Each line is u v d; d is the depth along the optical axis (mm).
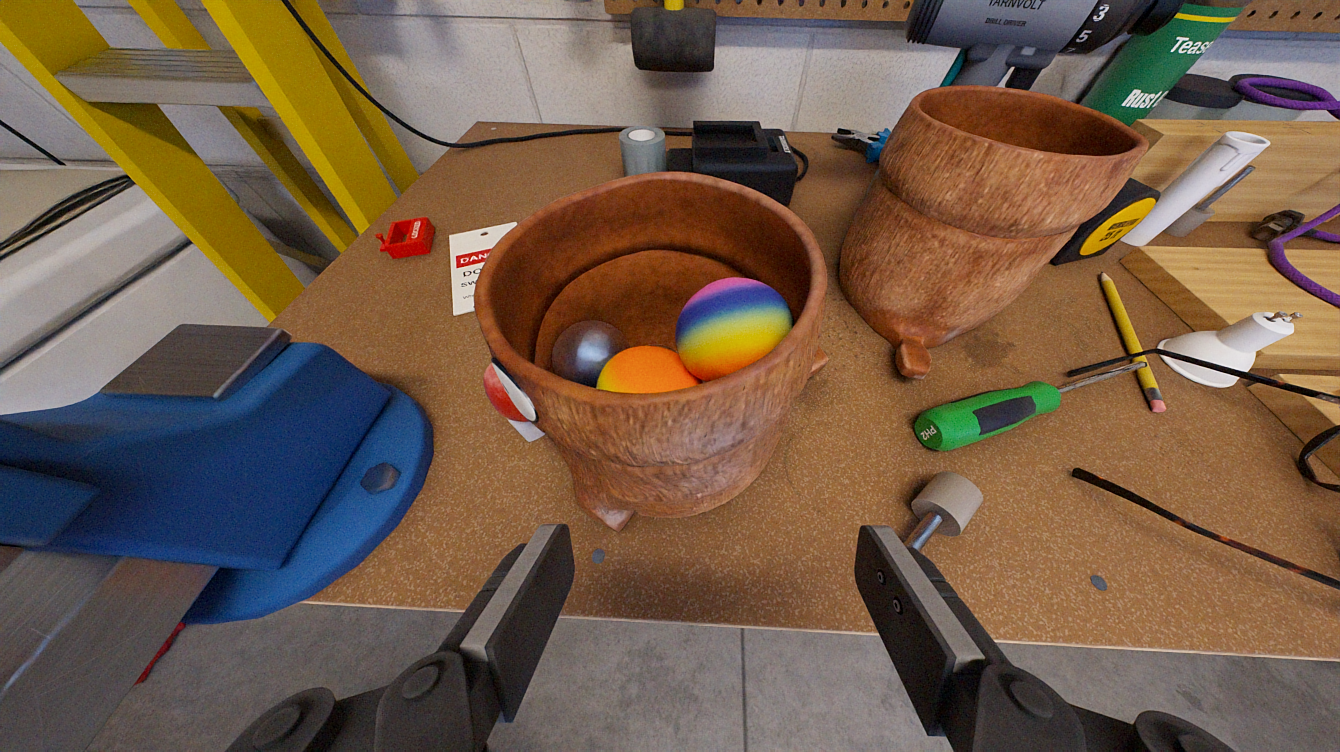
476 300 121
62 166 559
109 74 364
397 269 345
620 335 187
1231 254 344
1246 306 301
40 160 647
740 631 906
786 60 484
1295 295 310
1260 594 193
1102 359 289
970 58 284
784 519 213
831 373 278
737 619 184
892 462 235
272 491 171
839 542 206
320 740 55
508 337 144
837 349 292
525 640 79
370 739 57
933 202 222
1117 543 208
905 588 77
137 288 492
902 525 212
